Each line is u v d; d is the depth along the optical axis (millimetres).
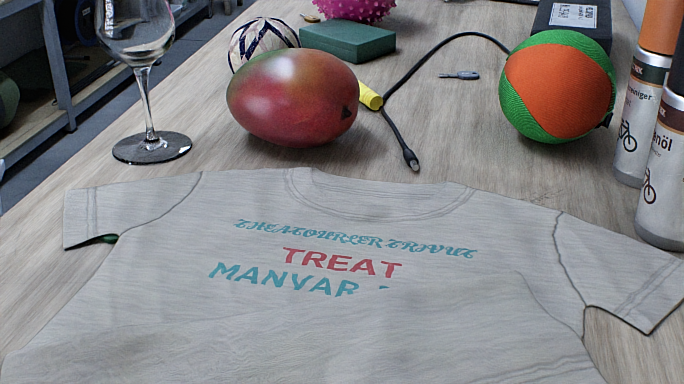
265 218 548
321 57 627
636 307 451
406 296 443
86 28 3400
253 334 414
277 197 576
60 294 471
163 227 537
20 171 2614
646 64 548
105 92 3132
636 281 475
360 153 650
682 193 487
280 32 739
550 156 642
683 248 505
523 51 628
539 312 440
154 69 3564
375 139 676
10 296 470
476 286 454
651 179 503
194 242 520
